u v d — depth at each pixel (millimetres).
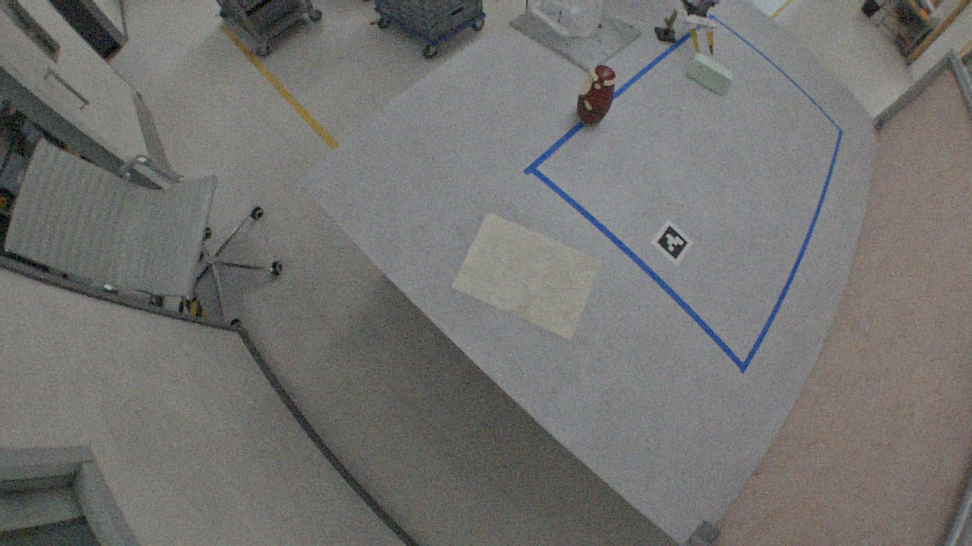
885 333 495
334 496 1198
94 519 359
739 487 640
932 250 422
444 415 1501
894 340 456
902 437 314
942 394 264
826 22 2280
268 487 927
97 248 943
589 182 813
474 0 1711
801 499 458
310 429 1461
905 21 2346
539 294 753
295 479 1084
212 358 1175
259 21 1864
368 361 1559
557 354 726
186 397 886
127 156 1292
